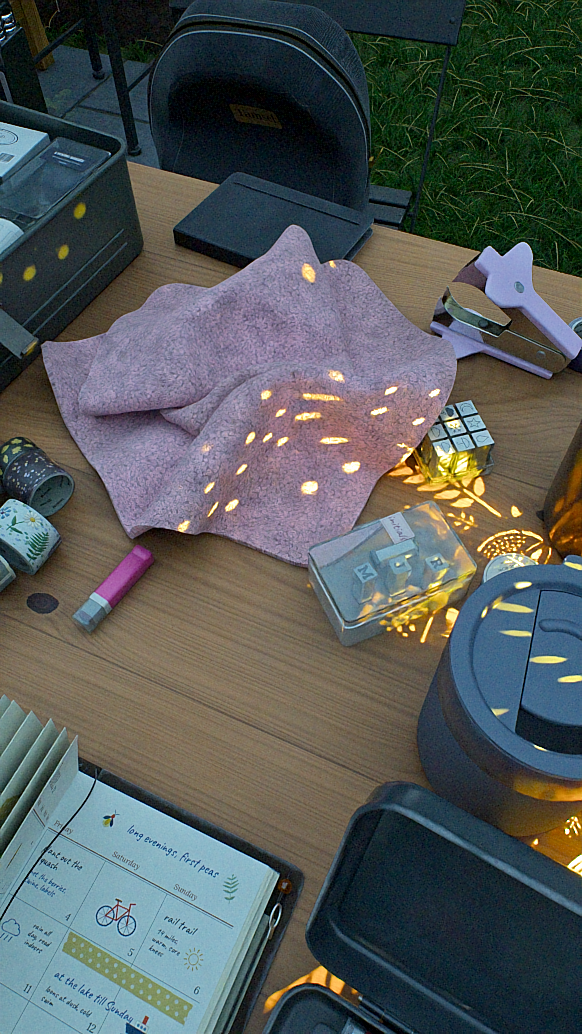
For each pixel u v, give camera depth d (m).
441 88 1.056
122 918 0.345
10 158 0.562
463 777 0.325
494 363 0.545
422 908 0.289
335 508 0.473
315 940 0.310
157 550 0.464
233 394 0.450
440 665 0.319
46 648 0.430
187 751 0.396
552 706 0.288
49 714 0.408
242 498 0.470
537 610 0.312
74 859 0.361
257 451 0.461
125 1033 0.320
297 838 0.371
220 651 0.426
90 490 0.490
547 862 0.245
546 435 0.507
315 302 0.527
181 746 0.397
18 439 0.474
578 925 0.256
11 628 0.437
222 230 0.611
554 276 0.595
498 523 0.470
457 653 0.296
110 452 0.488
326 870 0.363
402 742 0.396
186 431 0.502
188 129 1.033
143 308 0.577
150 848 0.361
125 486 0.470
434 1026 0.298
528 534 0.465
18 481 0.458
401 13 1.018
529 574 0.315
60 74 2.238
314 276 0.533
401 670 0.418
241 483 0.464
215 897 0.348
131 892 0.351
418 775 0.387
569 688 0.292
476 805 0.337
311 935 0.307
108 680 0.418
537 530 0.466
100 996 0.328
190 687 0.415
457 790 0.341
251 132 1.013
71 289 0.558
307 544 0.459
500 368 0.542
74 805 0.375
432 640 0.427
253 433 0.450
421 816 0.248
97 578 0.454
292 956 0.344
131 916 0.345
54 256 0.528
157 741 0.399
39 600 0.447
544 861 0.245
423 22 1.016
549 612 0.310
